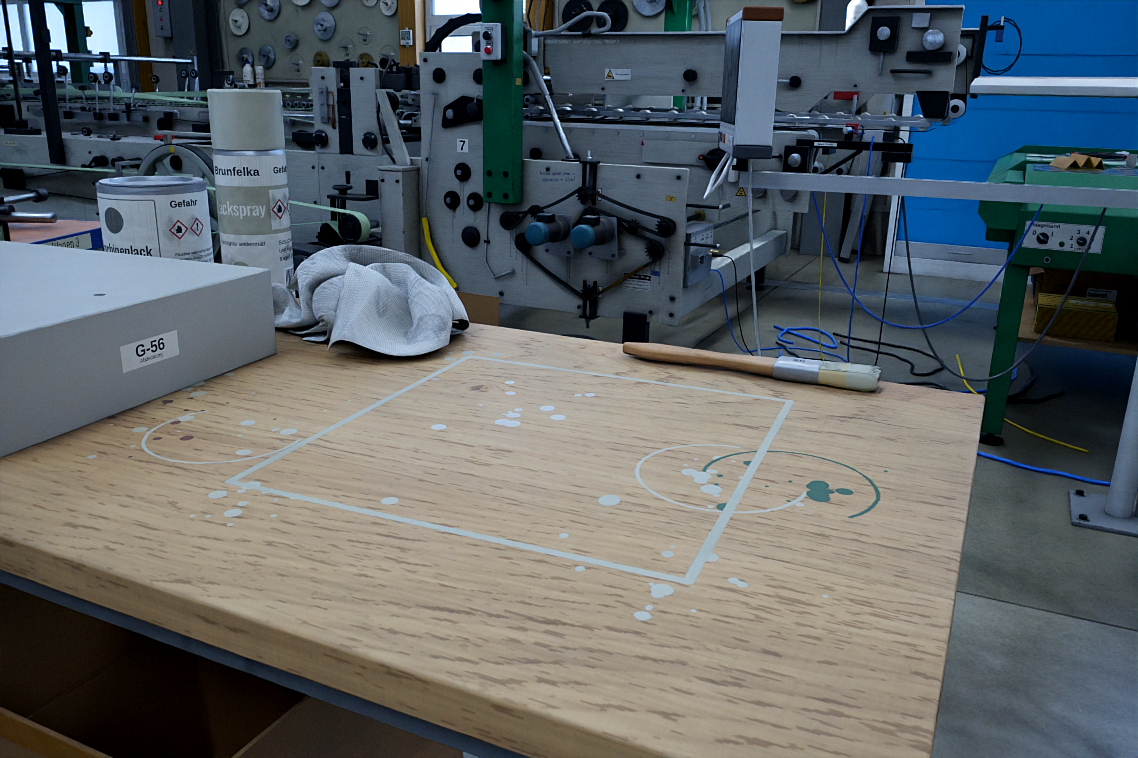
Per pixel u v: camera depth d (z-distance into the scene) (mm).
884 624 387
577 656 360
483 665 353
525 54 3413
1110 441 2891
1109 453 2791
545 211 3474
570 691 339
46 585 440
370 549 440
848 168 4312
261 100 826
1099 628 1858
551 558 435
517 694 337
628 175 3296
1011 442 2863
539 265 3514
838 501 504
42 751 614
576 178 3385
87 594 427
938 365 3675
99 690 938
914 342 4013
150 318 626
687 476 532
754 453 569
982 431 2843
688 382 705
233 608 388
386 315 777
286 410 624
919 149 5394
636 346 757
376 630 374
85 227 1385
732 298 4793
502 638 371
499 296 3659
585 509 487
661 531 465
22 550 441
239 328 710
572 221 3438
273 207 857
